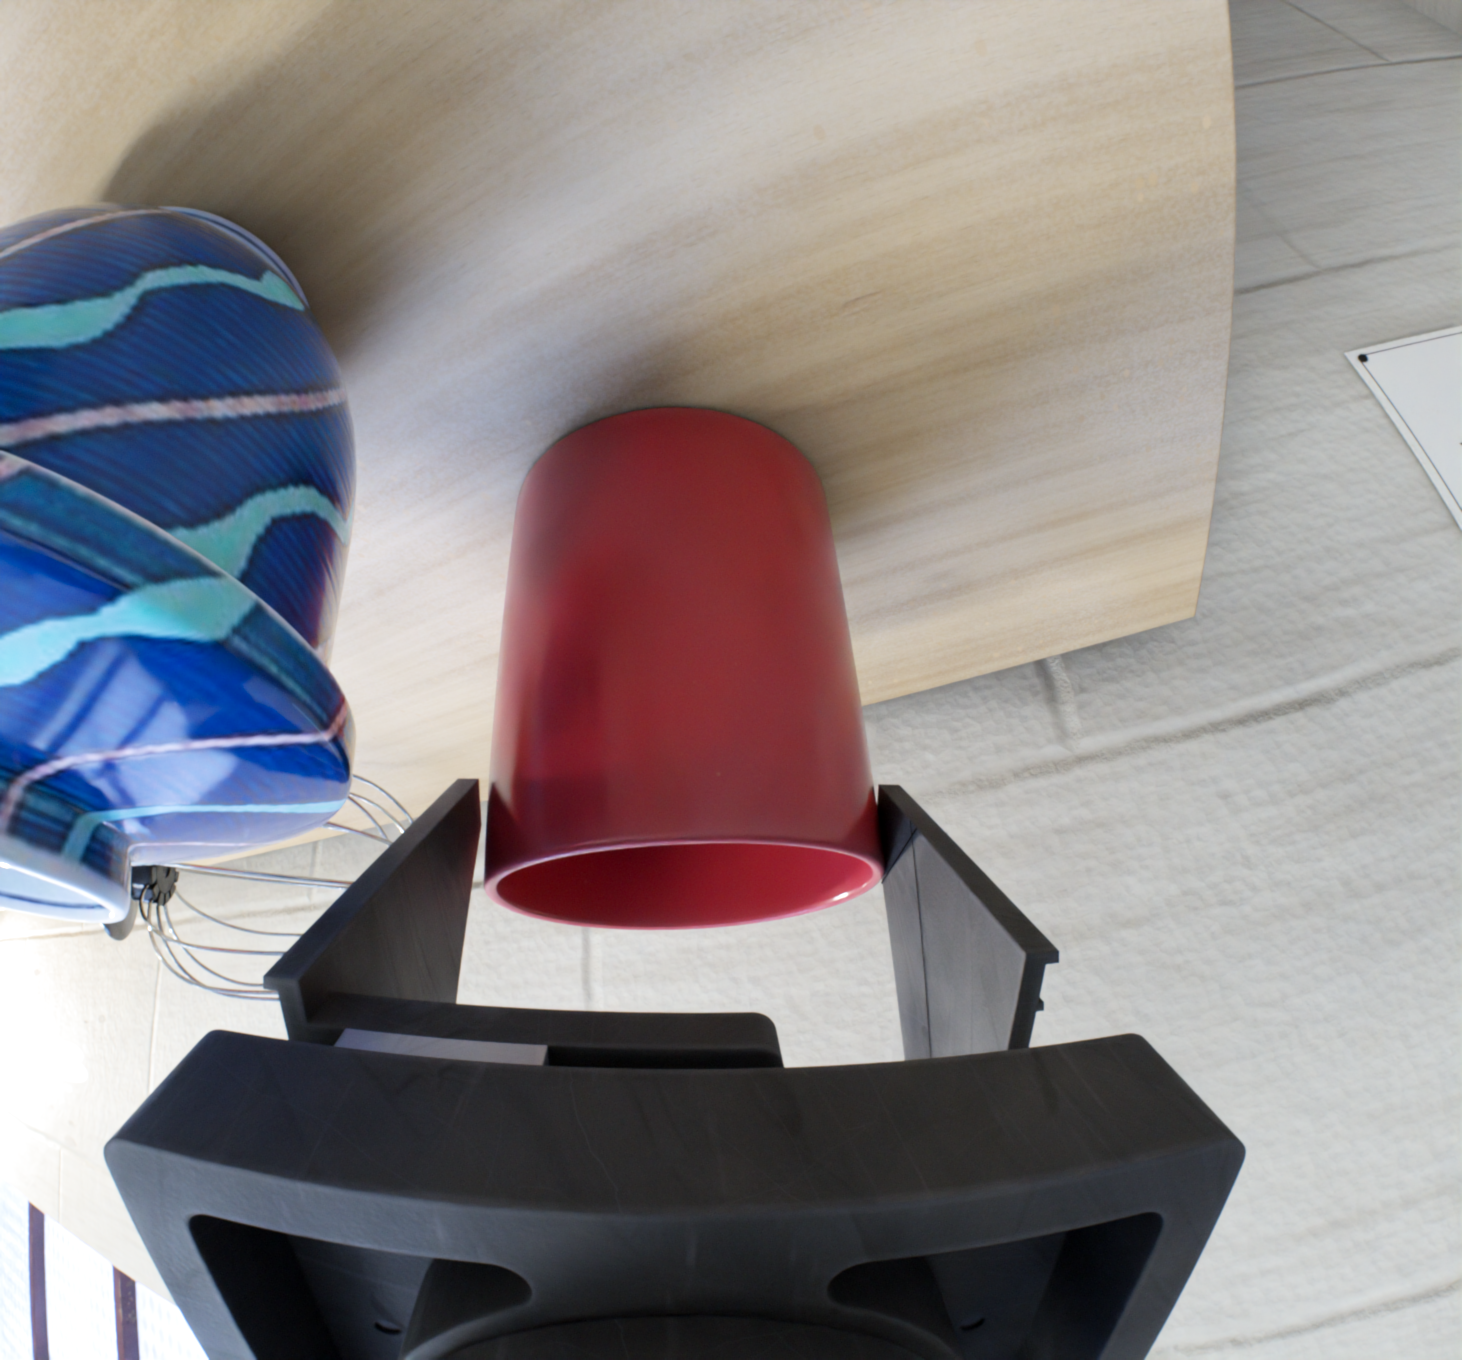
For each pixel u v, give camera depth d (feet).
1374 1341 0.461
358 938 0.282
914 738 1.015
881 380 0.515
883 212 0.395
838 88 0.325
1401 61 1.071
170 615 0.202
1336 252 0.991
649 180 0.370
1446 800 0.665
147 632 0.199
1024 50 0.300
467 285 0.418
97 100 0.251
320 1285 0.204
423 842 0.370
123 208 0.249
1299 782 0.764
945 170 0.369
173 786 0.251
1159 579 0.761
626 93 0.322
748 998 0.964
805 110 0.337
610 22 0.286
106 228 0.231
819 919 0.969
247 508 0.263
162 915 1.696
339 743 0.299
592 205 0.380
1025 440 0.573
